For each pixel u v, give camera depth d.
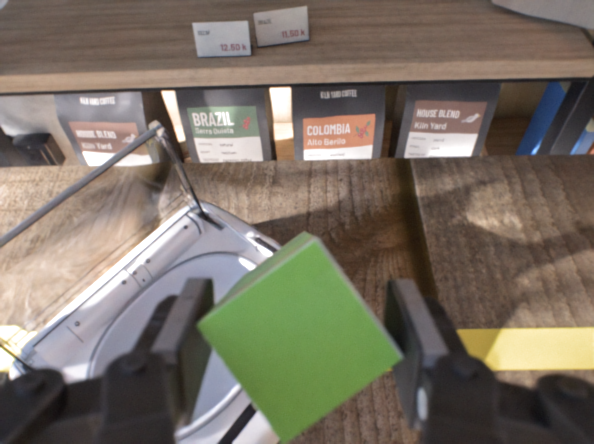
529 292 0.441
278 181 0.545
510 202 0.511
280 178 0.548
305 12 0.515
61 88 0.533
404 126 0.737
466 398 0.084
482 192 0.522
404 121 0.730
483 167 0.546
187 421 0.106
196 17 0.581
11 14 0.609
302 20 0.520
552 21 0.544
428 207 0.511
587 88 0.530
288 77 0.518
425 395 0.098
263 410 0.111
